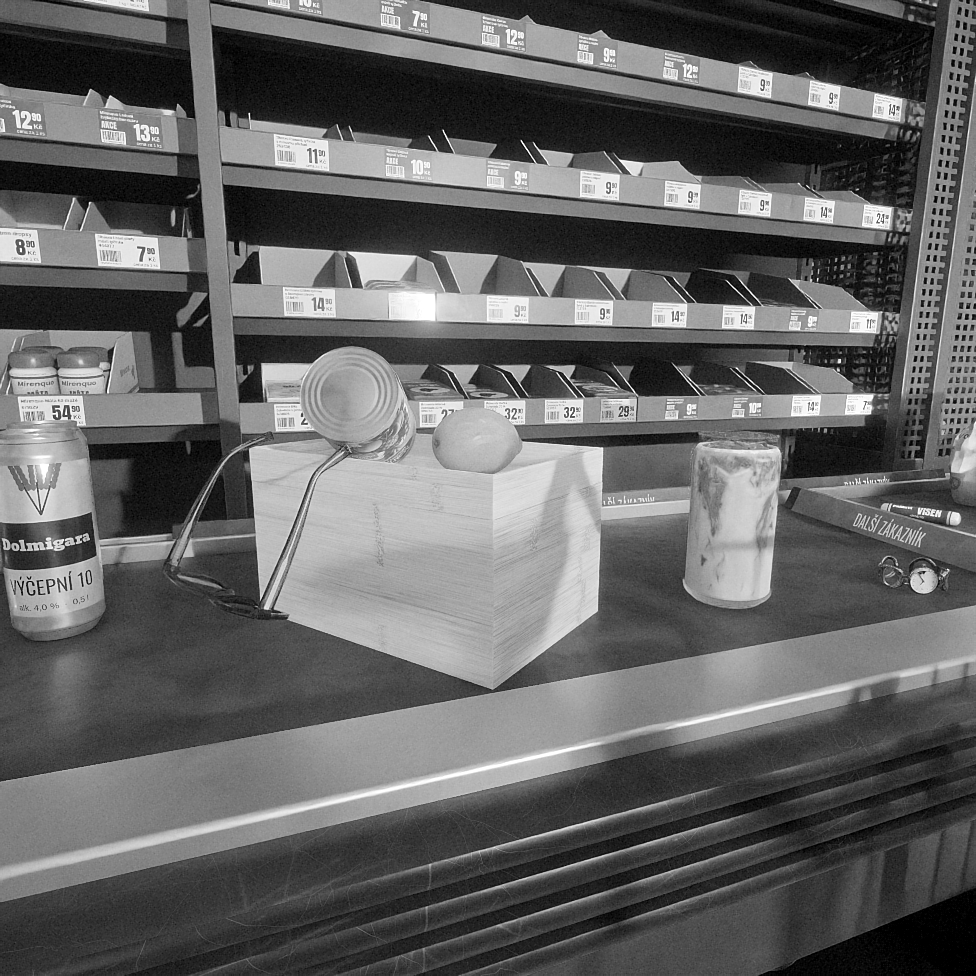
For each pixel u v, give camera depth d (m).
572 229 1.273
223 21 0.803
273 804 0.289
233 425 0.806
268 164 0.836
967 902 0.641
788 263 1.467
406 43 0.877
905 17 1.144
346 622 0.506
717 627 0.537
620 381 1.173
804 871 0.362
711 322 1.115
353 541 0.487
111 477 1.074
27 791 0.297
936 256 1.179
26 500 0.477
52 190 0.975
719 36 1.303
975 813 0.411
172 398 0.843
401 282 1.004
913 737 0.376
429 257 1.151
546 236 1.257
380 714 0.364
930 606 0.585
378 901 0.271
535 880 0.298
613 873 0.314
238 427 0.809
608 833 0.307
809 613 0.568
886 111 1.160
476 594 0.426
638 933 0.326
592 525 0.541
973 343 1.252
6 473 0.472
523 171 0.953
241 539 0.752
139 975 0.246
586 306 1.028
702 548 0.578
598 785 0.325
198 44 0.720
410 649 0.470
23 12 0.734
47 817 0.280
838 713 0.392
